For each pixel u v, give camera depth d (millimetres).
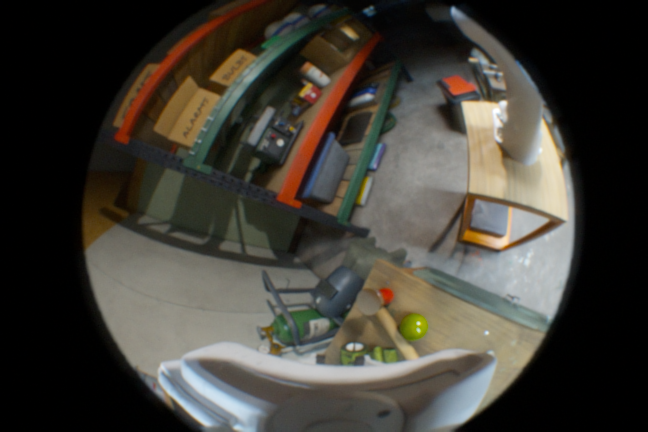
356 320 353
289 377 53
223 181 612
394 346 252
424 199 1105
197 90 389
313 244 2027
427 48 1137
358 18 578
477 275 636
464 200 837
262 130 783
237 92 491
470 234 667
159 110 351
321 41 631
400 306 286
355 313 363
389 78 1138
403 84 1520
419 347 210
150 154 306
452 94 576
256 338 583
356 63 819
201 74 541
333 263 1667
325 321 715
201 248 1128
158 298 364
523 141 88
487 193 219
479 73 436
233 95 486
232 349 68
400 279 310
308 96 920
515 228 462
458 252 798
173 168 422
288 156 946
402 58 1628
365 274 789
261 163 1438
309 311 731
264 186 1185
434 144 1102
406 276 302
